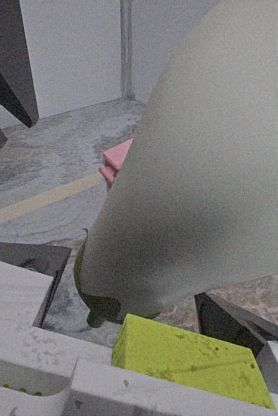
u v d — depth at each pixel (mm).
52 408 54
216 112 67
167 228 91
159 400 51
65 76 817
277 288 419
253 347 101
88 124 807
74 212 539
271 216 70
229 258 86
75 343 69
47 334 69
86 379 50
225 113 66
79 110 877
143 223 98
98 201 562
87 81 861
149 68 842
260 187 67
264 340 101
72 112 866
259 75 61
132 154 100
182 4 686
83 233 499
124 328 66
